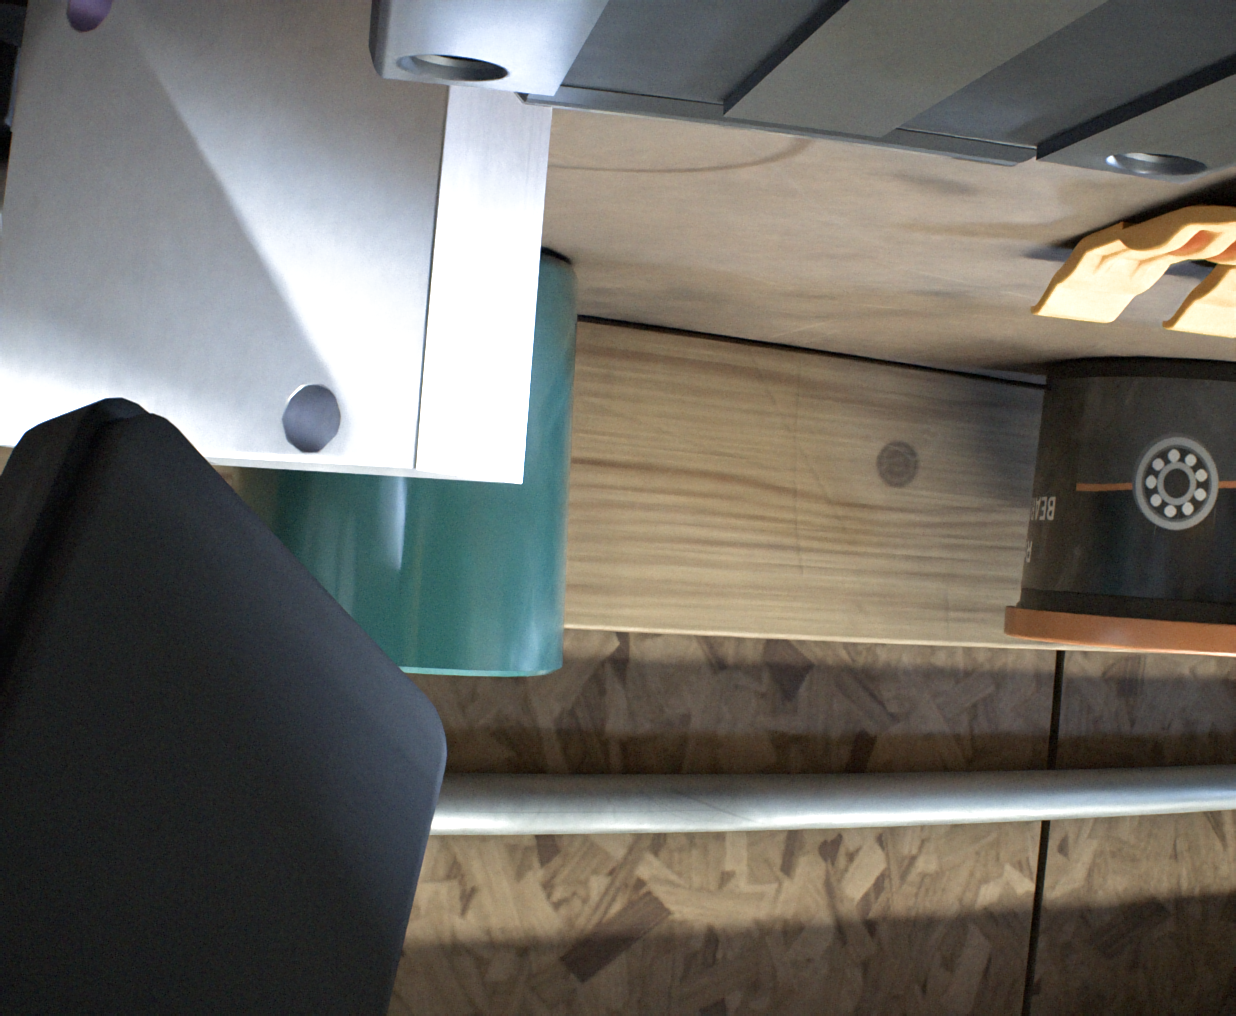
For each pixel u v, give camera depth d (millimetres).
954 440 609
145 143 210
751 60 131
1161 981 698
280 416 201
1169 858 697
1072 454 542
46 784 79
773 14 118
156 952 82
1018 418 623
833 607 584
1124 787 656
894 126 143
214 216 206
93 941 79
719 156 307
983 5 106
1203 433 517
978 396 614
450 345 199
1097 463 533
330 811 96
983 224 348
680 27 124
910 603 600
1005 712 651
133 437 89
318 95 201
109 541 86
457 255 199
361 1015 94
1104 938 680
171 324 207
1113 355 531
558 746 559
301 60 202
